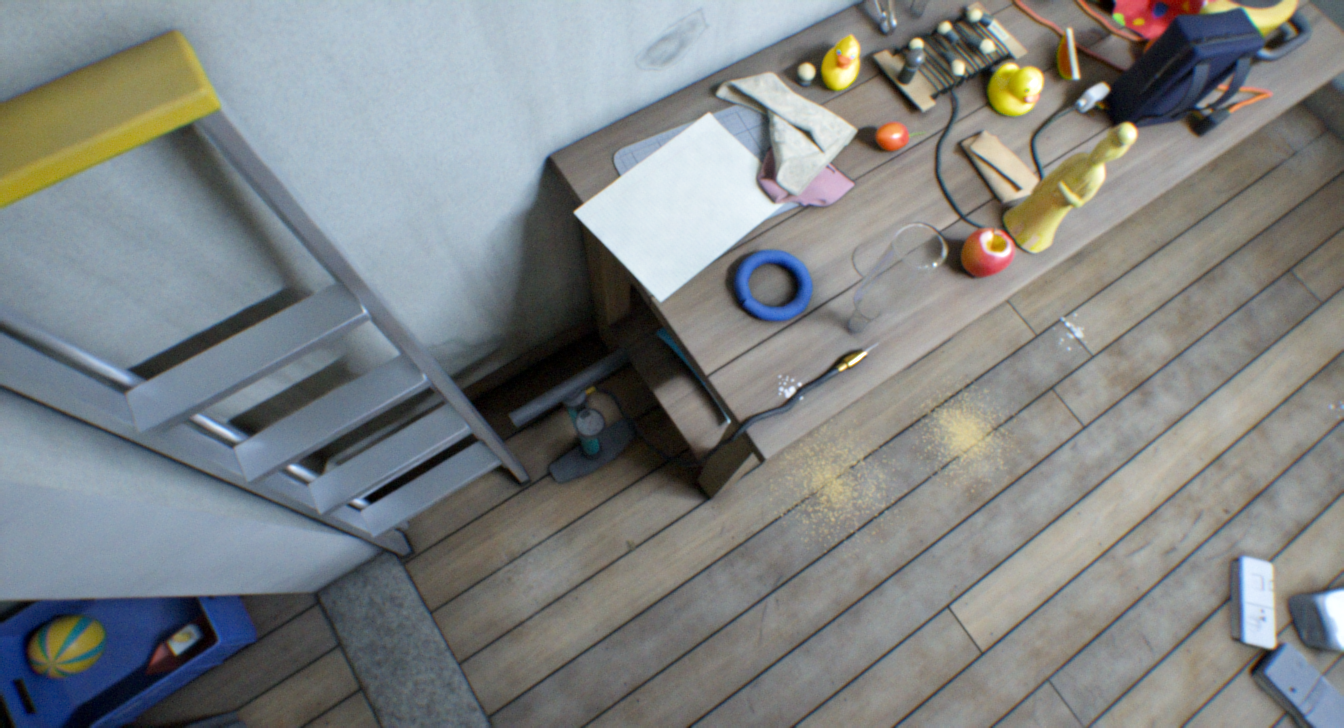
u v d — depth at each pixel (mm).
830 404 1007
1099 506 1864
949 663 1711
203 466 983
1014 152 1173
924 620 1741
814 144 1137
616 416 1863
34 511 725
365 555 1667
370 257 1074
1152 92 1111
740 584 1743
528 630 1677
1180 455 1926
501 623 1678
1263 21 1220
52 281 767
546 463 1810
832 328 1046
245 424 1274
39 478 699
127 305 862
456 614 1678
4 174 542
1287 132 2330
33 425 737
